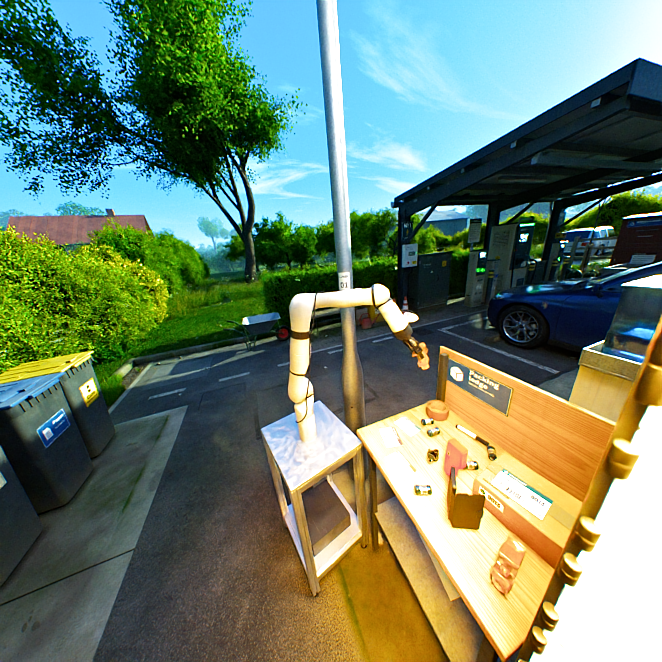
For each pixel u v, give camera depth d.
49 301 3.740
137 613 1.186
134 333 4.871
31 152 7.191
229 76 9.425
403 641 1.028
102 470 2.057
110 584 1.306
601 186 5.956
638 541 0.173
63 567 1.402
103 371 3.857
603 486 0.201
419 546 1.074
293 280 5.377
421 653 0.994
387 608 1.125
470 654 0.784
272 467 1.299
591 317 2.677
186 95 8.420
